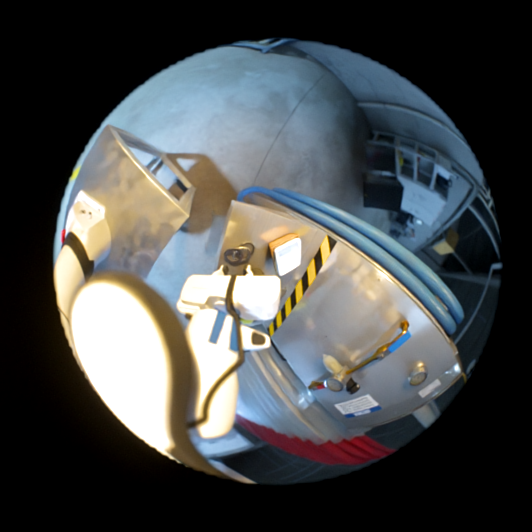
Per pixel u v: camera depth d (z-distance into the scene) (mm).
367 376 250
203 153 657
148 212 179
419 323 176
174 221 234
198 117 407
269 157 955
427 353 119
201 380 77
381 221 3793
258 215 309
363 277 334
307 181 1331
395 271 282
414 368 133
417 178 1186
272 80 312
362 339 306
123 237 155
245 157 858
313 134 937
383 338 254
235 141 717
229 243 311
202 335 120
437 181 655
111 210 99
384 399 155
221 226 1009
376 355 220
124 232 152
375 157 1267
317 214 502
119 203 111
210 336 120
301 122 791
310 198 549
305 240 465
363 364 243
